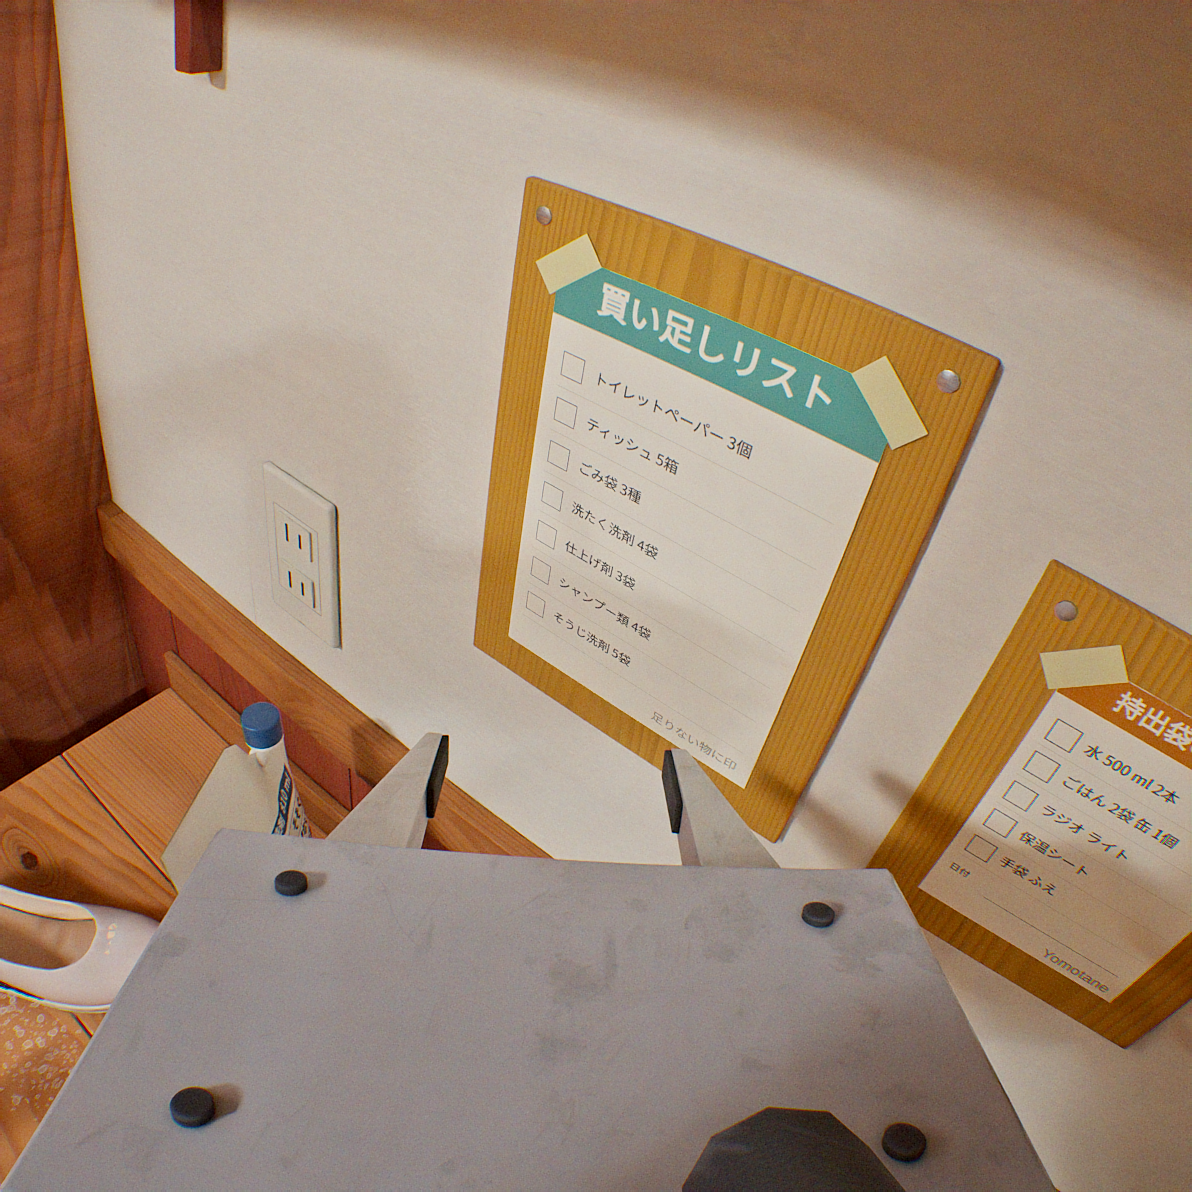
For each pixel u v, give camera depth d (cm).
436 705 56.8
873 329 28.8
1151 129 21.3
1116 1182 39.5
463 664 52.9
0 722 76.2
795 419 32.1
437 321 41.7
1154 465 25.5
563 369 37.5
